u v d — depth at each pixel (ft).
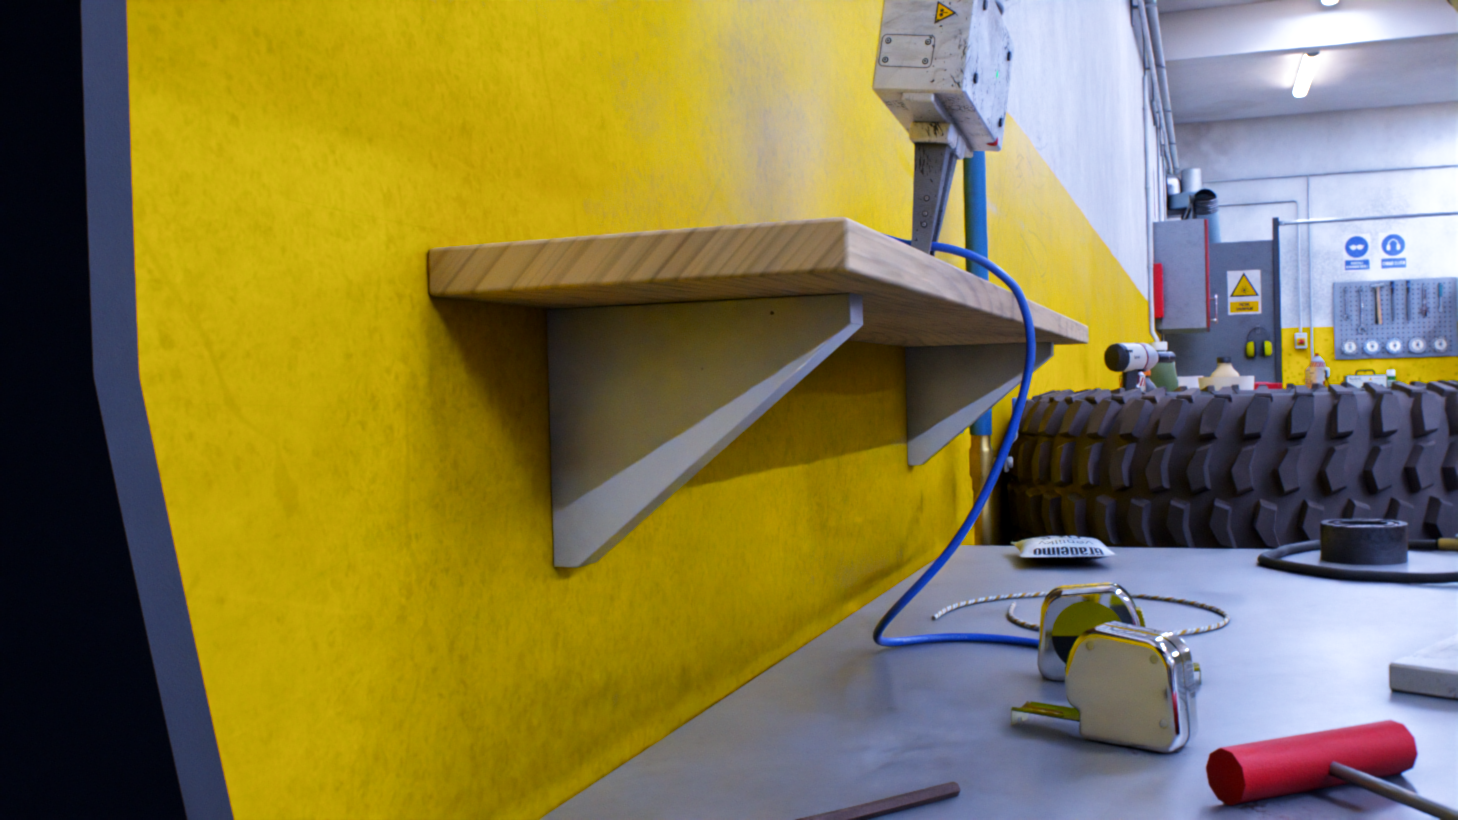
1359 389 6.030
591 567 1.936
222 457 1.212
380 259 1.454
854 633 2.814
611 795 1.715
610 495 1.788
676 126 2.282
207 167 1.200
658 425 1.760
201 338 1.189
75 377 0.558
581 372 1.799
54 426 0.563
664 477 1.758
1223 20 23.791
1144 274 20.254
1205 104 32.328
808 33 3.063
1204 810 1.583
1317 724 1.957
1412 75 29.501
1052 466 5.164
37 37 0.562
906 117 2.542
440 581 1.555
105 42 0.565
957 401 3.916
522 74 1.766
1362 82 30.150
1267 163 33.989
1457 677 2.063
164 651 0.553
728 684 2.473
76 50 0.554
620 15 2.069
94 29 0.559
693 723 2.082
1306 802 1.597
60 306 0.560
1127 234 15.892
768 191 2.757
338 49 1.387
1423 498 4.519
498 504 1.687
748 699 2.235
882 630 2.494
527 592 1.753
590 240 1.462
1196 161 34.617
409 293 1.506
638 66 2.132
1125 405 4.970
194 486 1.177
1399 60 28.068
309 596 1.327
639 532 2.102
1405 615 2.819
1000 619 2.932
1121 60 15.622
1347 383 6.162
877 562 3.594
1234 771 1.583
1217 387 10.814
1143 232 20.264
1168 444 4.730
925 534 4.206
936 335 3.126
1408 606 2.927
